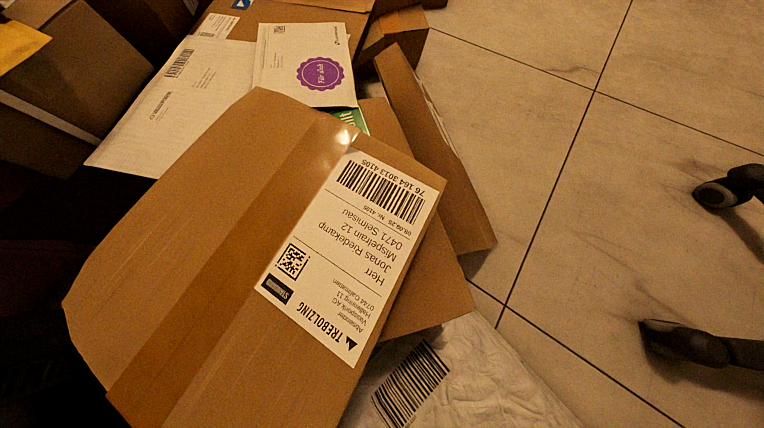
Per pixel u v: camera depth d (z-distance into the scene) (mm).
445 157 343
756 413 370
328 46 429
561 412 351
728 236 469
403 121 394
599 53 669
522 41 706
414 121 383
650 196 508
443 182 221
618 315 431
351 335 176
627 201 508
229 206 223
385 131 356
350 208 214
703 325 417
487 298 456
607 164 542
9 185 357
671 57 646
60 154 333
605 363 406
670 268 454
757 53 632
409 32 574
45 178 359
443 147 348
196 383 173
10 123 283
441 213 330
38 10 299
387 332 257
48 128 315
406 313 262
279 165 237
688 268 452
